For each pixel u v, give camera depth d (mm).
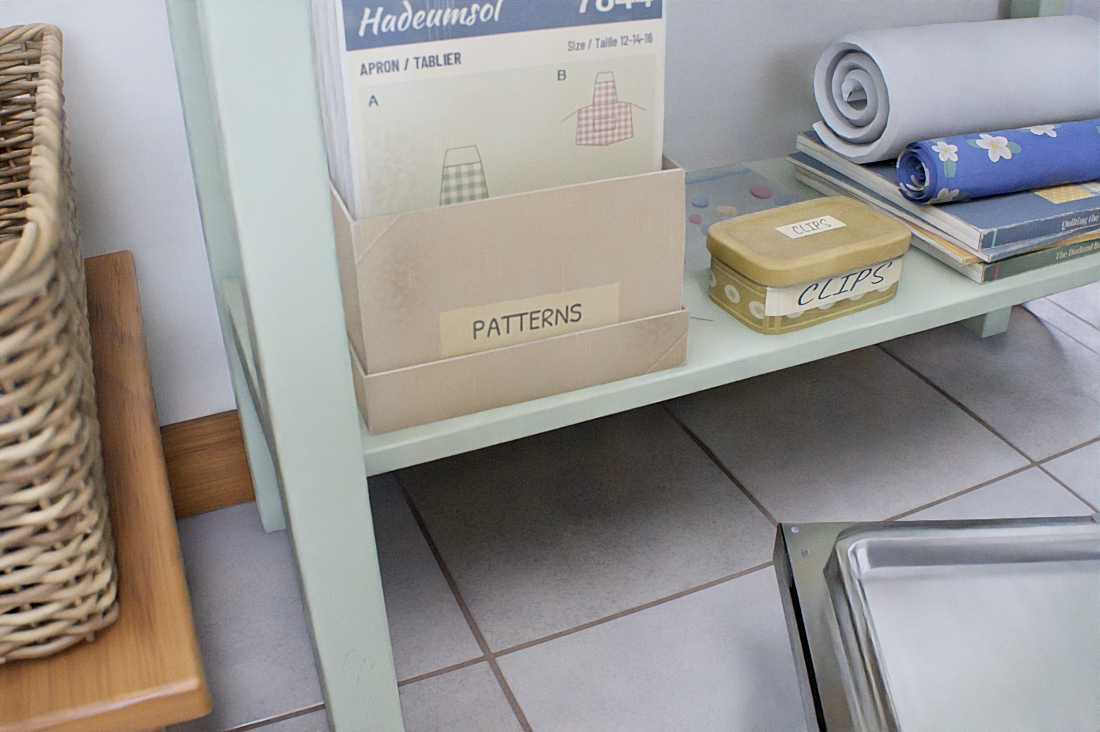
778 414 916
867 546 539
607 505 814
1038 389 935
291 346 419
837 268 585
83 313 482
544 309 521
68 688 337
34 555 321
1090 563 534
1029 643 487
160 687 339
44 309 290
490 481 845
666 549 766
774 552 592
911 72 677
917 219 679
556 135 497
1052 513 778
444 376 516
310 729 626
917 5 863
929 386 947
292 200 390
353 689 525
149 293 724
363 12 440
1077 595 513
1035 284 650
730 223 622
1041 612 505
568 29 473
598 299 530
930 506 797
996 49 710
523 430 539
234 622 709
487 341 518
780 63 838
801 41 836
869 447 867
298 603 726
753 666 662
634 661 671
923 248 688
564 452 877
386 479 851
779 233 606
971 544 536
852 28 849
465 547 775
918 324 621
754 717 625
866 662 463
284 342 417
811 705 480
